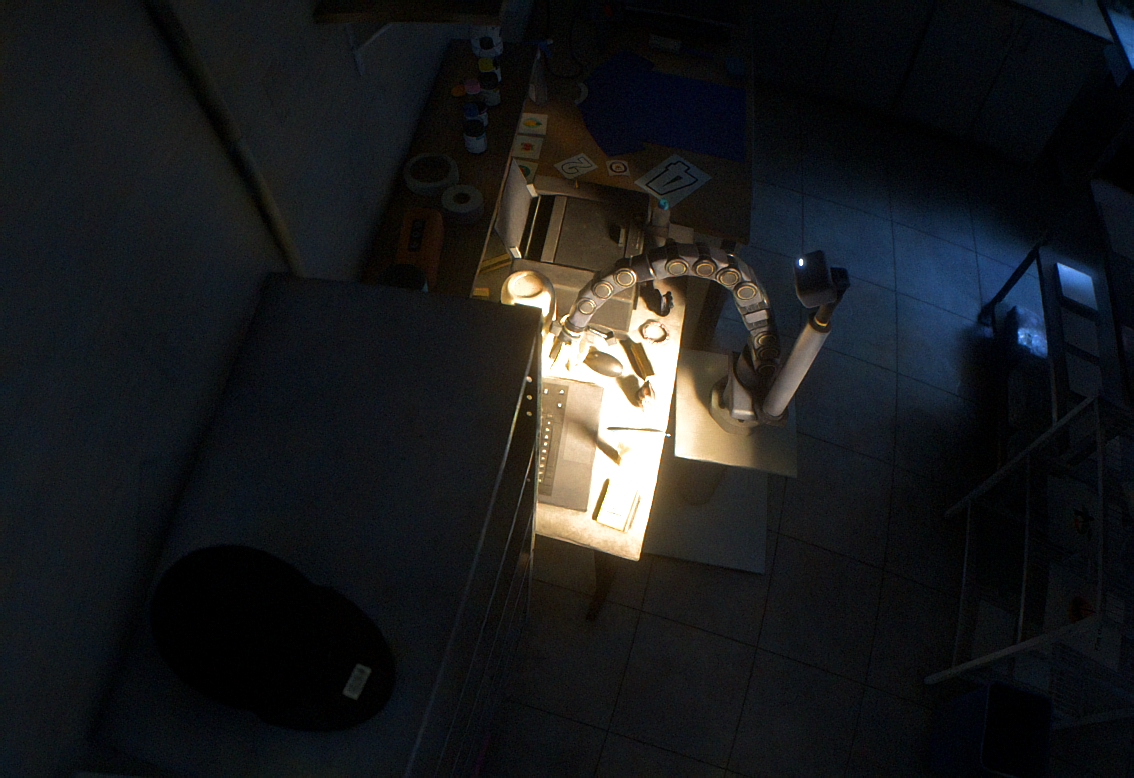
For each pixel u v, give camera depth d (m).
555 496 1.571
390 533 0.806
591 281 1.311
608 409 1.570
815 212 2.072
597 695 2.184
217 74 0.671
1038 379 1.520
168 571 0.773
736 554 2.073
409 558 0.795
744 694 2.025
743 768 1.996
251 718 0.828
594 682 2.193
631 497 1.521
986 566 1.605
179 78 0.623
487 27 1.102
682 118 1.583
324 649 0.770
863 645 1.900
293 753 0.806
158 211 0.686
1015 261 1.736
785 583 2.017
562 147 1.701
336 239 1.080
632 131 1.632
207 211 0.759
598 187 1.470
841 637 1.931
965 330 1.824
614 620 2.197
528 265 1.505
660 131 1.602
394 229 1.212
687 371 1.685
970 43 1.363
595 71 1.693
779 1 1.714
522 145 1.742
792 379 1.259
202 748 0.842
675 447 1.676
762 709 1.998
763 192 2.154
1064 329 1.314
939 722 1.730
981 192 1.794
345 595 0.813
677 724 2.087
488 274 1.714
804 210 2.089
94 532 0.785
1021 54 1.251
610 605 2.207
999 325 1.678
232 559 0.747
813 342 1.120
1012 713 1.553
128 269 0.682
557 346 1.496
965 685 1.749
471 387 0.799
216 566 0.748
